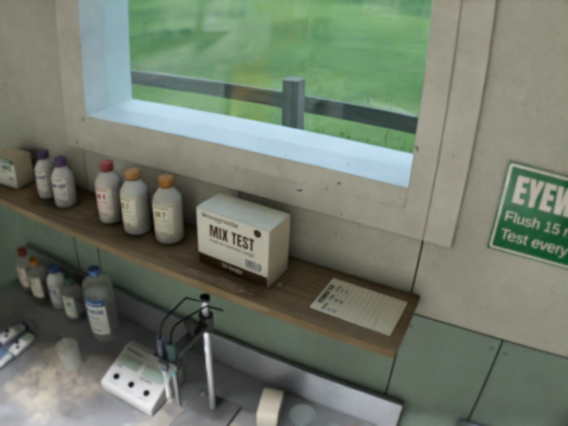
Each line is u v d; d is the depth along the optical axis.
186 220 1.161
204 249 0.997
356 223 0.948
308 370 1.166
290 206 1.004
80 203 1.225
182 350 0.928
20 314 1.407
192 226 1.148
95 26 1.101
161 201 1.024
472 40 0.702
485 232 0.830
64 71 1.147
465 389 0.988
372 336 0.837
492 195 0.797
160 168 1.122
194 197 1.118
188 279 0.970
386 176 0.894
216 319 1.262
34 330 1.351
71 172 1.185
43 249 1.557
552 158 0.721
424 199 0.849
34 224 1.521
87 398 1.148
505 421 0.972
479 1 0.671
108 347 1.324
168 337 1.368
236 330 1.243
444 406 1.034
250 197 1.042
